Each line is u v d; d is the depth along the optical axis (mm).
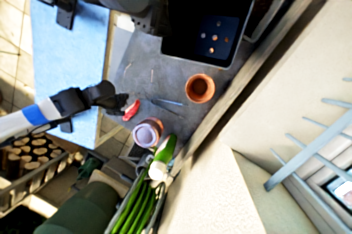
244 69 510
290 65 355
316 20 336
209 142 654
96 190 1418
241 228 253
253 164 441
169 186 848
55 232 1029
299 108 377
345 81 340
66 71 670
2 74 1731
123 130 1727
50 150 1705
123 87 662
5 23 1520
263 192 319
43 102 375
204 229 342
